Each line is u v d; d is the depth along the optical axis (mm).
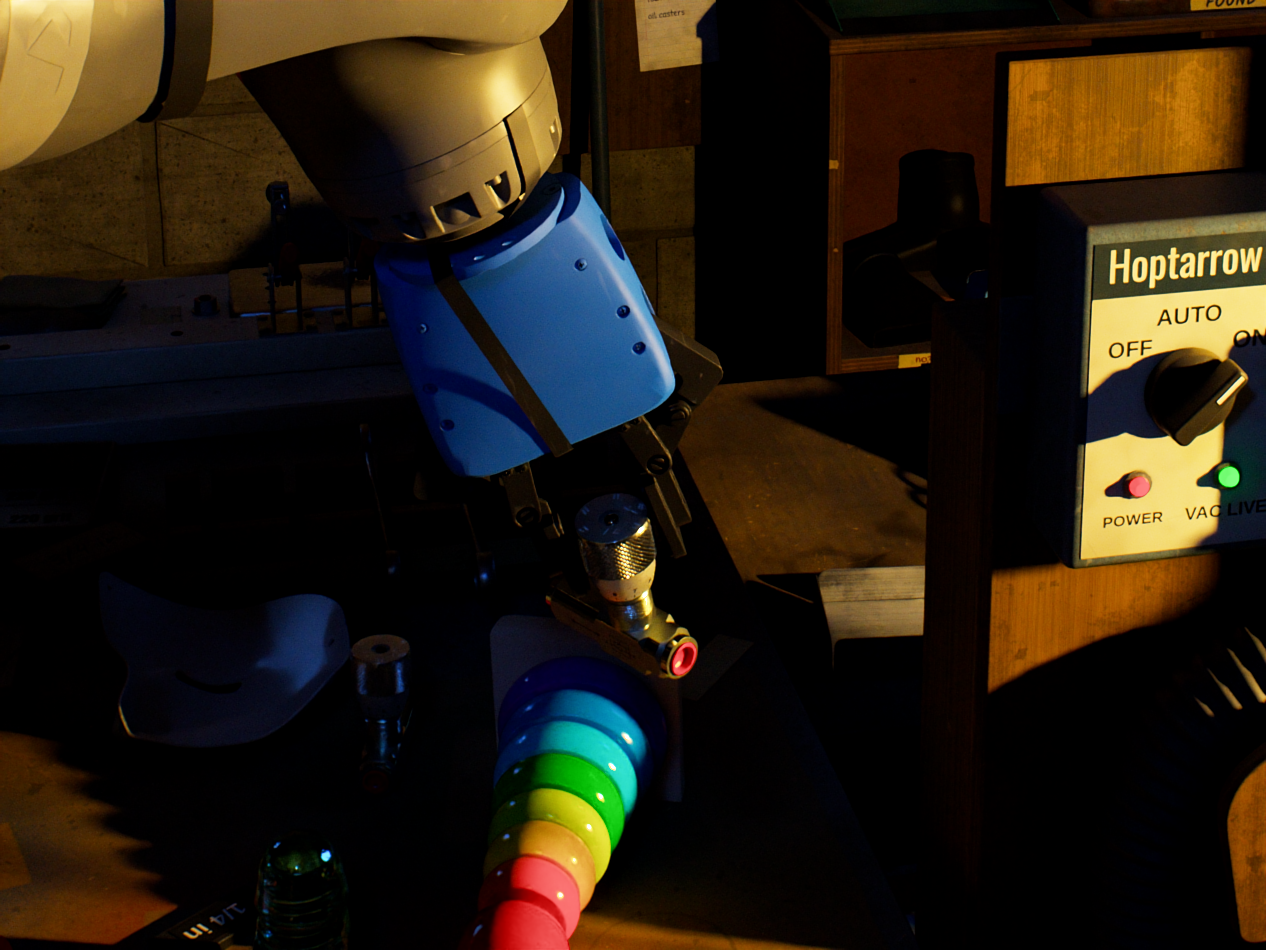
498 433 1092
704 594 1675
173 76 878
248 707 1536
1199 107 1271
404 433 1895
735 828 1428
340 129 1008
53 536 1680
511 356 1078
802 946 1330
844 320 3233
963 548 1354
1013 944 1377
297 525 1721
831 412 2202
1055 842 1366
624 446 1758
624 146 3361
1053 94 1252
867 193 3461
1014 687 1335
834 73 3017
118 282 2066
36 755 1491
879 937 1337
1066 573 1324
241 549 1639
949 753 1400
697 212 3430
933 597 1412
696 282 3455
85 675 1575
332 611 1578
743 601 1666
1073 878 1375
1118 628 1339
